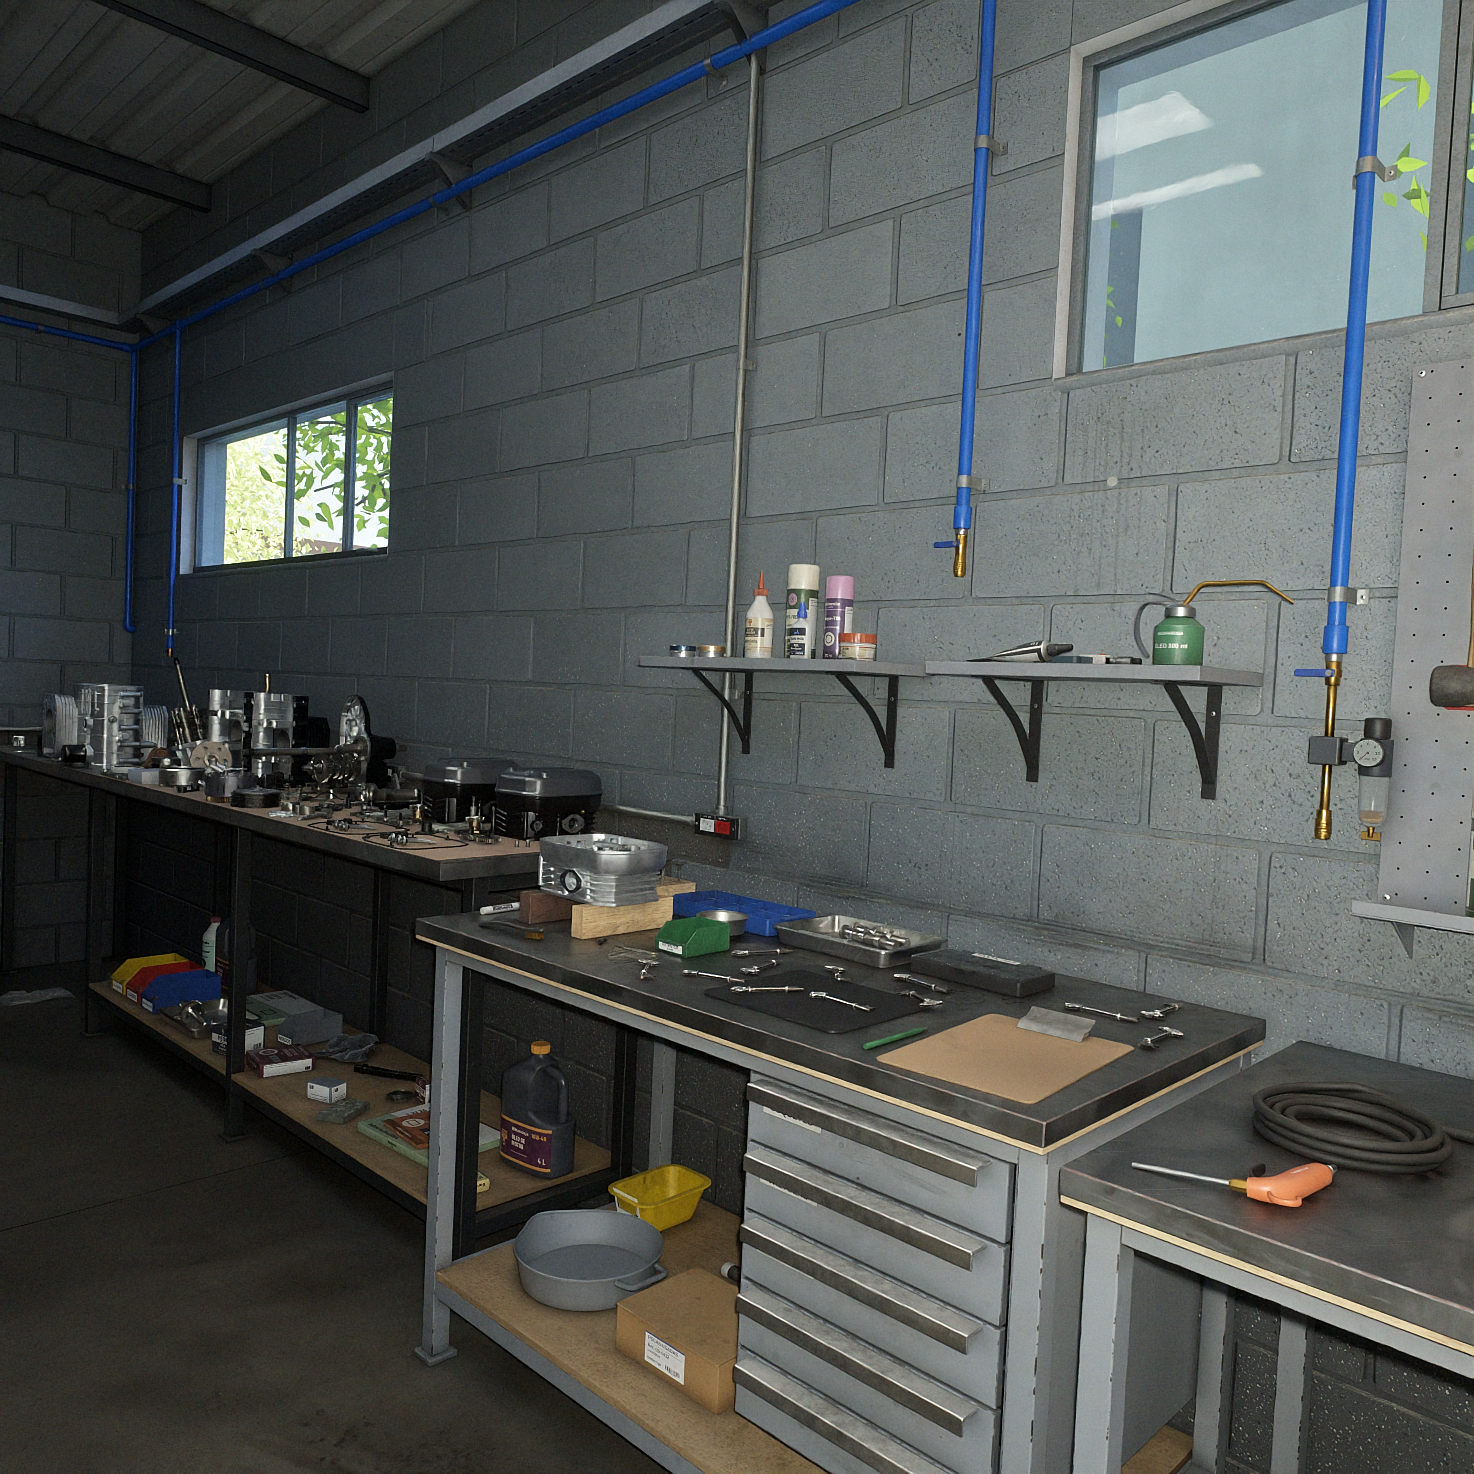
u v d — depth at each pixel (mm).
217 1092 3770
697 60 2771
